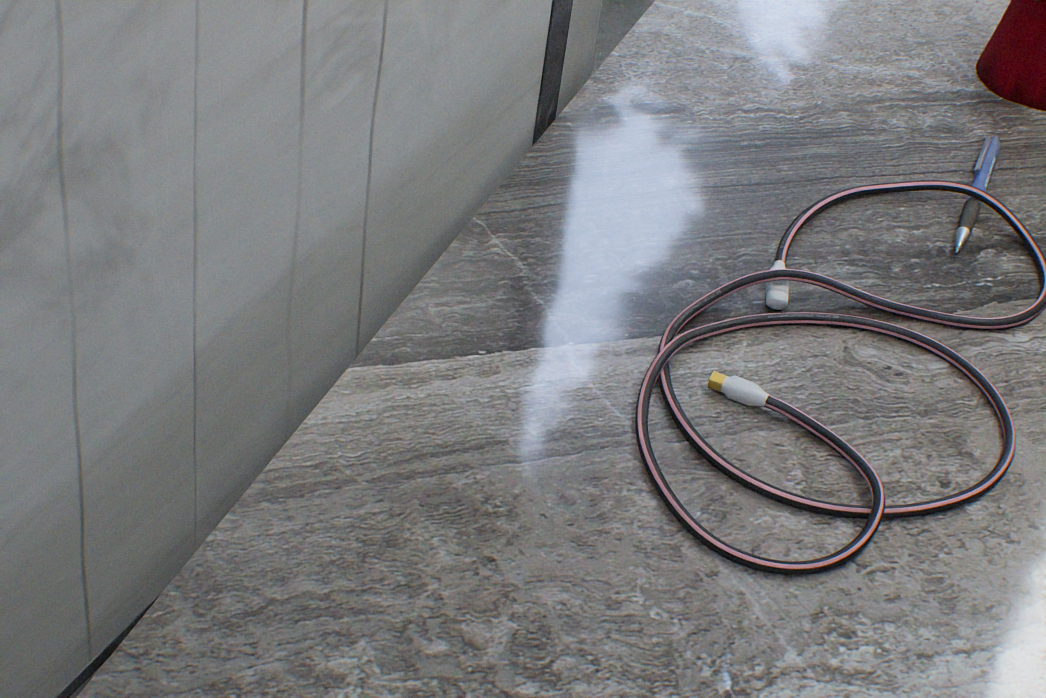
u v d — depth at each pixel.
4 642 1.078
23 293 0.950
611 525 1.000
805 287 1.164
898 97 1.334
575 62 1.599
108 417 1.079
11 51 0.858
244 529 0.971
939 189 1.239
